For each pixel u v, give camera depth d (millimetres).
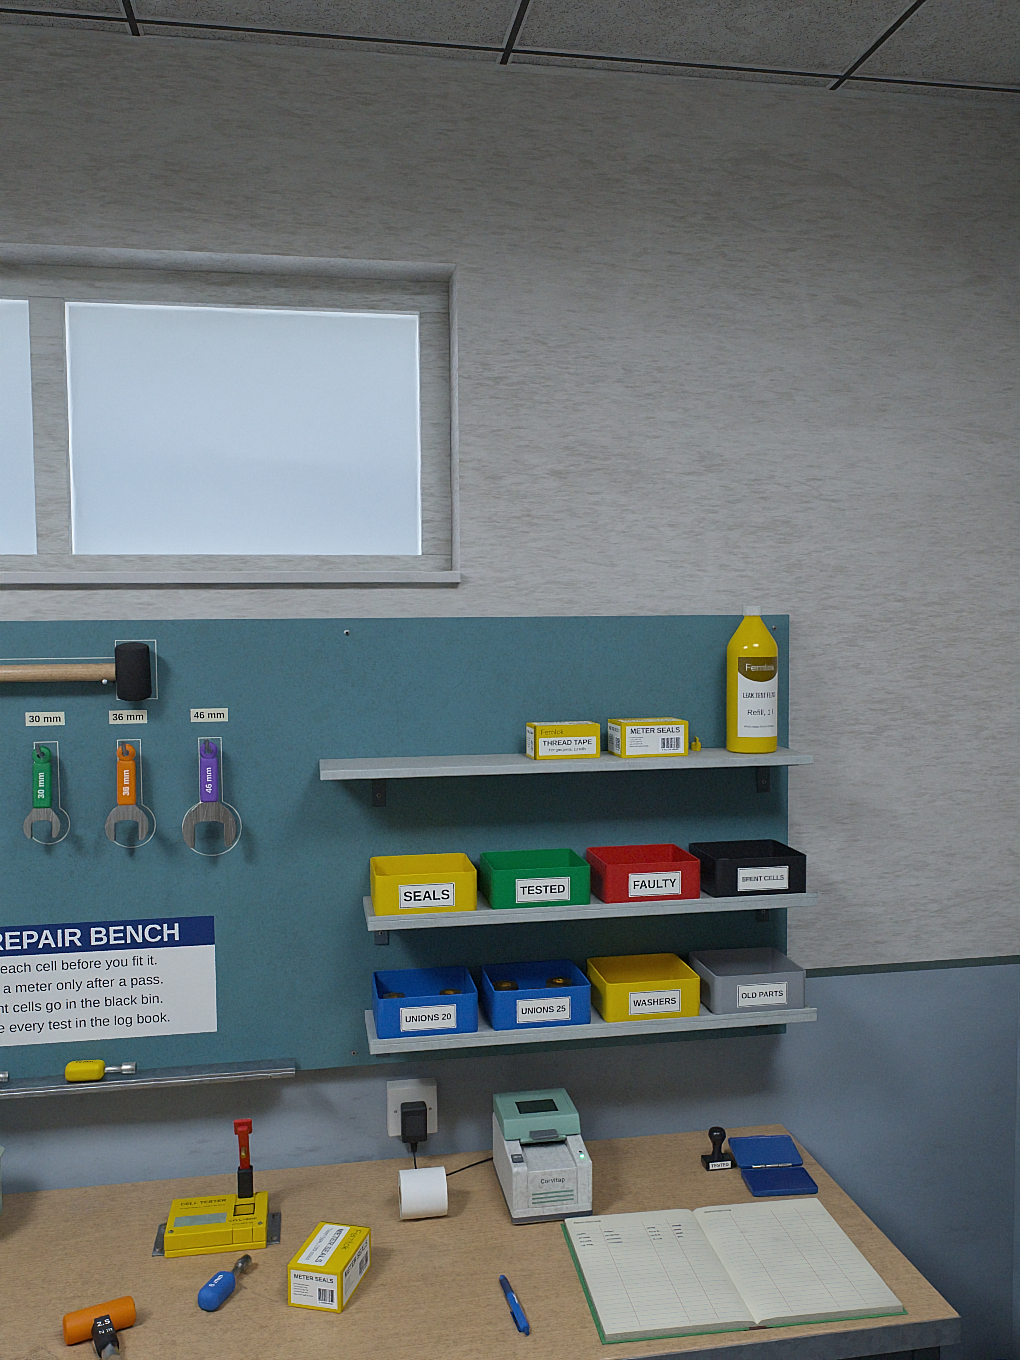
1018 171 2139
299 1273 1584
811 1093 2176
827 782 2144
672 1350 1492
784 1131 2116
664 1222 1781
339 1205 1863
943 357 2135
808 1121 2178
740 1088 2150
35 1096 1829
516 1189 1789
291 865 1941
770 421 2083
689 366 2050
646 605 2062
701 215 2037
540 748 1903
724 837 2075
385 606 1980
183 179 1881
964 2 1762
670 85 2014
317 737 1936
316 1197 1889
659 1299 1582
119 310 2003
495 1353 1487
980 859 2209
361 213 1934
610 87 1995
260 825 1928
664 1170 1971
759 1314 1549
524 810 2007
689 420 2056
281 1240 1760
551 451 2015
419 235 1953
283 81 1899
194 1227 1732
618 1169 1976
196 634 1891
